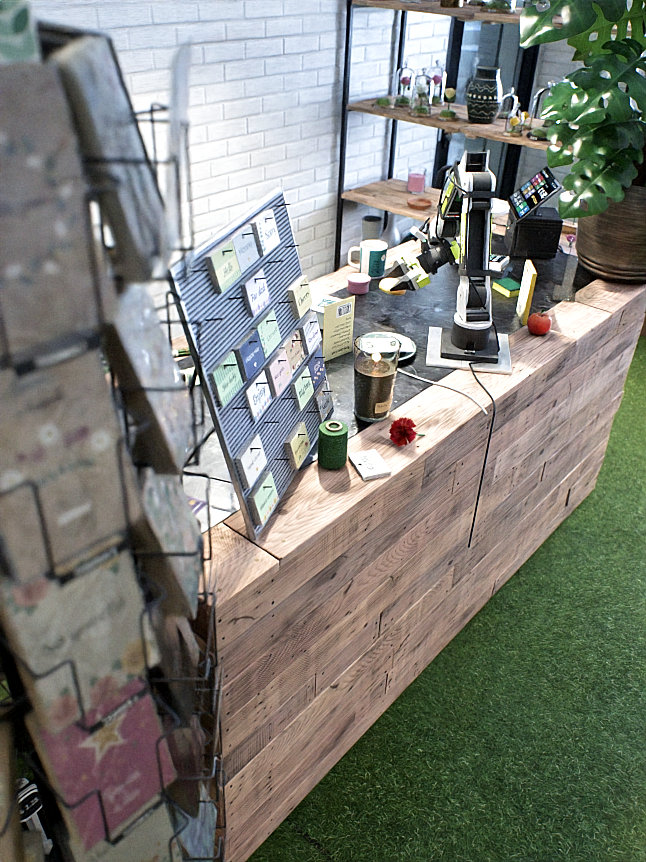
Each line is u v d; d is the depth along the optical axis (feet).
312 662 5.270
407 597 6.193
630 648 7.651
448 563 6.628
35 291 1.731
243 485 4.202
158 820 3.137
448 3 9.255
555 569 8.553
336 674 5.670
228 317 4.089
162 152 8.605
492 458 6.452
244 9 8.711
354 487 4.780
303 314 4.917
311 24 9.574
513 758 6.582
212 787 5.128
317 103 10.206
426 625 6.807
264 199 4.528
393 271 7.018
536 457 7.404
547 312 7.111
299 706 5.378
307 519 4.505
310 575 4.754
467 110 9.767
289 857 5.782
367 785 6.321
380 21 10.516
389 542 5.501
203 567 2.734
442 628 7.208
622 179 6.923
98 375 2.061
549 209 8.328
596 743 6.706
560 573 8.474
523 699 7.089
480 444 6.128
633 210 7.212
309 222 10.995
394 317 6.890
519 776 6.446
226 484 4.754
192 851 3.673
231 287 4.127
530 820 6.134
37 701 2.315
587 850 5.957
